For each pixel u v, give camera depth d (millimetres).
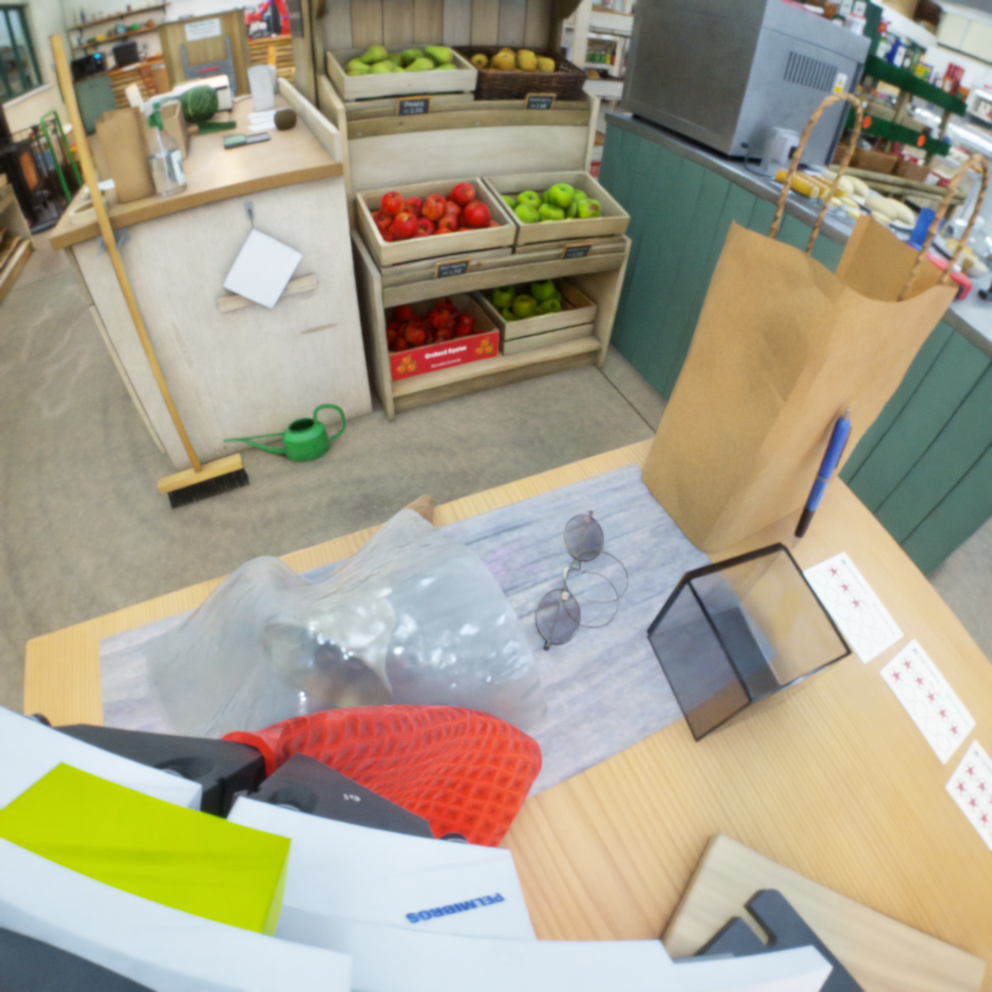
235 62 2430
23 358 1998
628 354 2063
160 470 1592
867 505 1233
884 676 318
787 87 1167
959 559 1540
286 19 4903
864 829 253
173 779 64
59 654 294
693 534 379
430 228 1409
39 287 2466
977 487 920
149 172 989
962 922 206
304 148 1217
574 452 1735
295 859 57
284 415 1643
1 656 1128
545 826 261
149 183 1002
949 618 350
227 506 1517
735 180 1276
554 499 404
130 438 1680
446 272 1427
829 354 236
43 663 288
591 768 282
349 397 1712
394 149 1372
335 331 1503
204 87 1395
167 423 1450
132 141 912
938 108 5631
